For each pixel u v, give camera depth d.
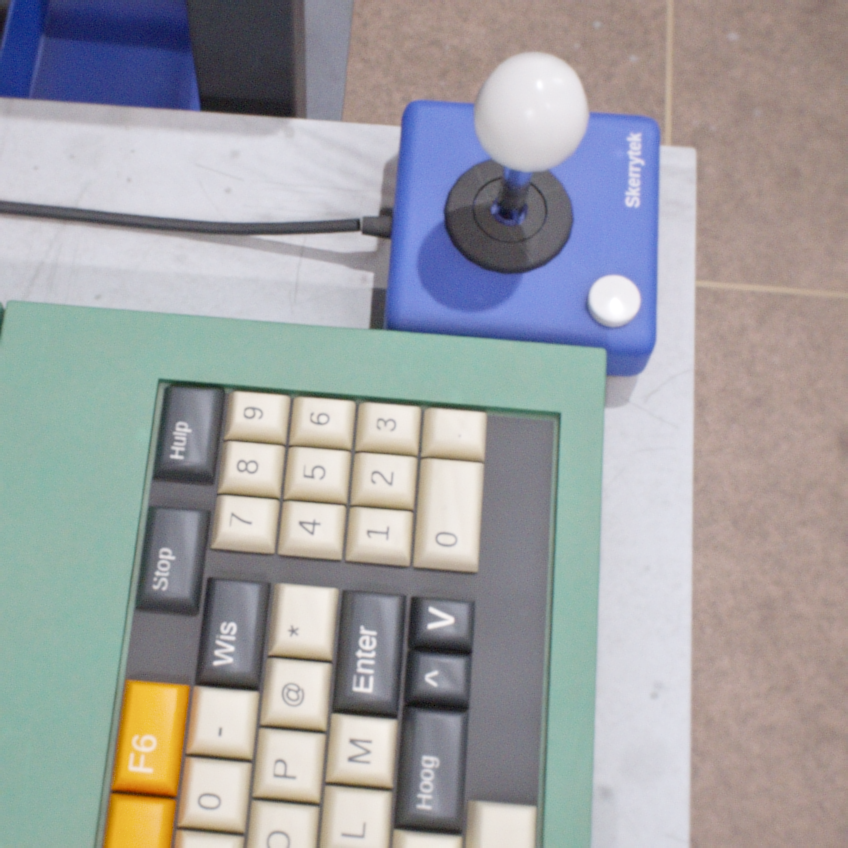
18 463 0.459
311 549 0.446
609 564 0.503
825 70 1.424
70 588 0.445
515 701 0.434
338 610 0.444
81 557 0.448
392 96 1.427
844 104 1.411
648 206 0.514
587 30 1.446
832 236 1.365
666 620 0.496
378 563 0.449
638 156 0.520
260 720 0.434
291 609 0.436
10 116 0.568
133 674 0.439
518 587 0.445
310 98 1.231
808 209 1.375
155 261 0.546
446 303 0.504
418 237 0.512
